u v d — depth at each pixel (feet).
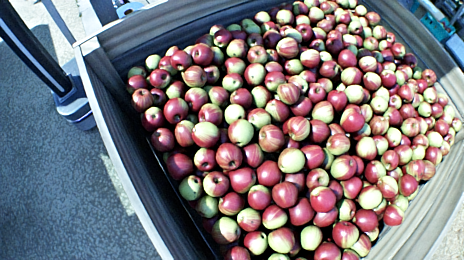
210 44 2.199
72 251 3.207
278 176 1.749
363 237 1.660
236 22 2.729
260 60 2.081
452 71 2.049
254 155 1.762
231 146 1.697
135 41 2.086
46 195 3.487
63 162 3.732
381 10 2.581
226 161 1.673
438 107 2.046
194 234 2.510
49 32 4.904
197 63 1.997
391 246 1.743
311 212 1.655
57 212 3.408
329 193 1.575
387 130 2.018
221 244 1.645
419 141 1.948
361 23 2.538
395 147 1.985
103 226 3.421
